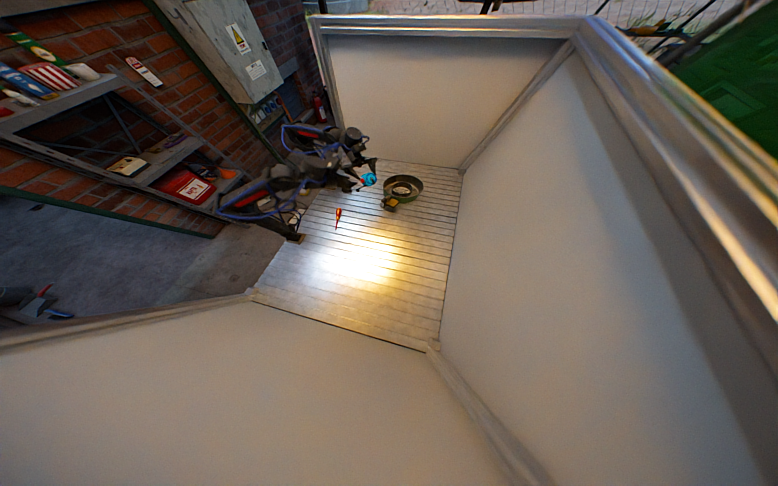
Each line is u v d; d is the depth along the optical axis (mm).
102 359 272
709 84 1348
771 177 151
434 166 1111
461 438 287
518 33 479
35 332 259
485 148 865
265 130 1757
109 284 1486
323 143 2398
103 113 894
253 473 180
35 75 643
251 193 412
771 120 1020
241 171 1461
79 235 1761
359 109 848
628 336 203
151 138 1083
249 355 369
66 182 857
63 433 175
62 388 217
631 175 255
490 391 351
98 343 303
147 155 1046
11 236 1785
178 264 1559
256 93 1358
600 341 224
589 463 197
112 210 1025
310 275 774
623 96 274
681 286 180
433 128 854
